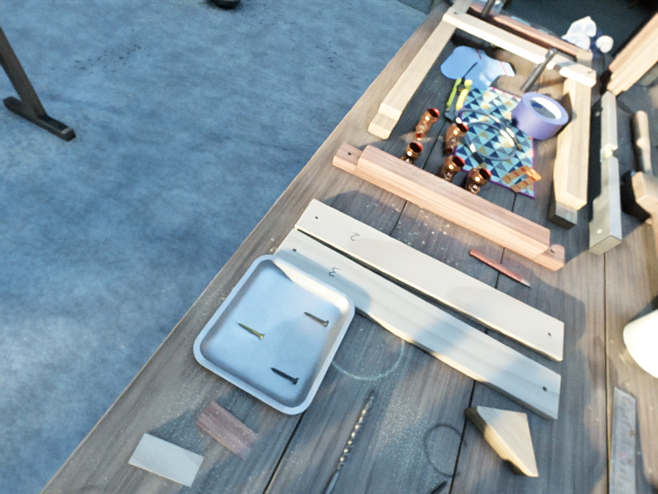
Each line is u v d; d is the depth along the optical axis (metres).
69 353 1.093
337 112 2.009
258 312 0.502
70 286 1.201
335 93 2.103
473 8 1.159
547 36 1.149
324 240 0.576
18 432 0.966
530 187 0.775
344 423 0.448
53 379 1.048
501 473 0.453
